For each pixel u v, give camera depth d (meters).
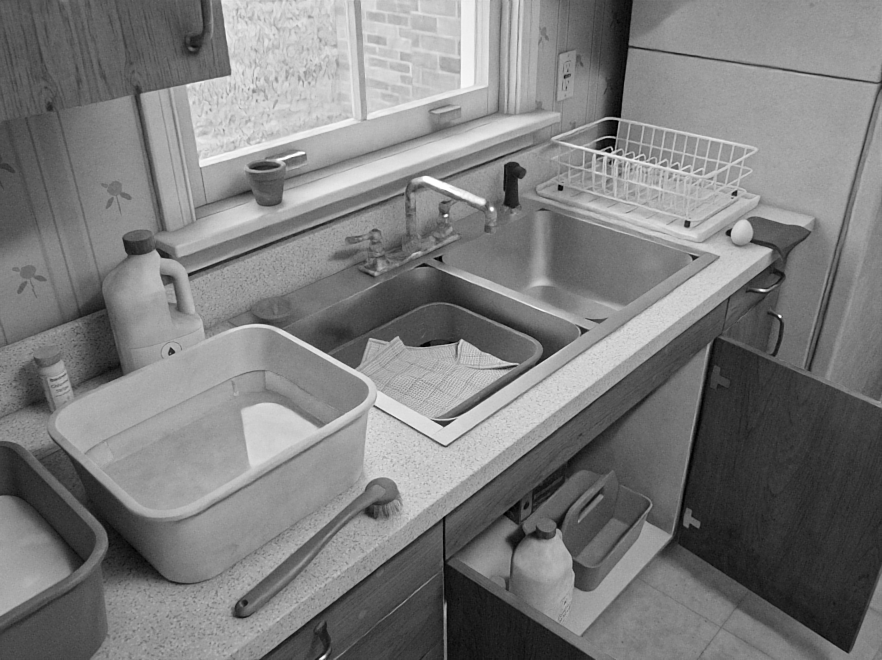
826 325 1.913
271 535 0.960
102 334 1.259
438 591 1.193
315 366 1.097
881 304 2.135
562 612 1.757
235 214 1.354
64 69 0.804
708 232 1.725
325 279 1.563
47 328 1.212
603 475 1.970
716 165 1.909
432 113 1.737
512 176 1.814
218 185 1.398
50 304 1.202
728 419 1.790
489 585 1.142
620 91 2.201
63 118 1.124
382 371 1.486
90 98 0.833
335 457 0.990
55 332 1.202
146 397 1.065
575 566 1.860
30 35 0.770
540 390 1.237
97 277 1.244
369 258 1.573
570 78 1.992
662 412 1.922
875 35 1.612
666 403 1.903
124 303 1.125
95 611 0.803
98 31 0.816
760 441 1.744
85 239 1.208
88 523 0.810
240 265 1.413
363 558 0.946
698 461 1.900
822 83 1.714
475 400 1.297
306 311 1.451
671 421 1.913
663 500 2.028
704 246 1.696
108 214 1.222
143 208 1.262
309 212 1.500
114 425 1.041
